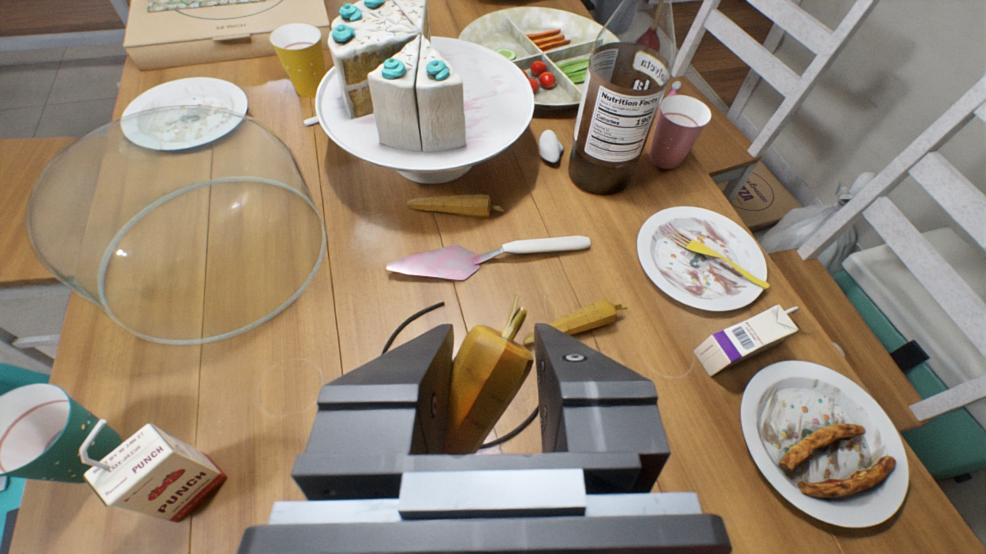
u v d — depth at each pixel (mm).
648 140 810
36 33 2094
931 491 511
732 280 651
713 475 505
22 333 1316
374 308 589
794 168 1800
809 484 487
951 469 1086
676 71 1433
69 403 409
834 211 1397
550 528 97
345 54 561
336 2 991
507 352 195
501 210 671
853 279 1211
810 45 1083
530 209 701
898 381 914
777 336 547
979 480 1274
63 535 434
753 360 586
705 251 663
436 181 715
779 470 504
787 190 1797
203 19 839
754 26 2586
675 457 512
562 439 123
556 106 809
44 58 2000
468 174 733
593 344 582
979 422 1001
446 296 606
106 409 499
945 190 806
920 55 1317
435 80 539
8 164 1063
